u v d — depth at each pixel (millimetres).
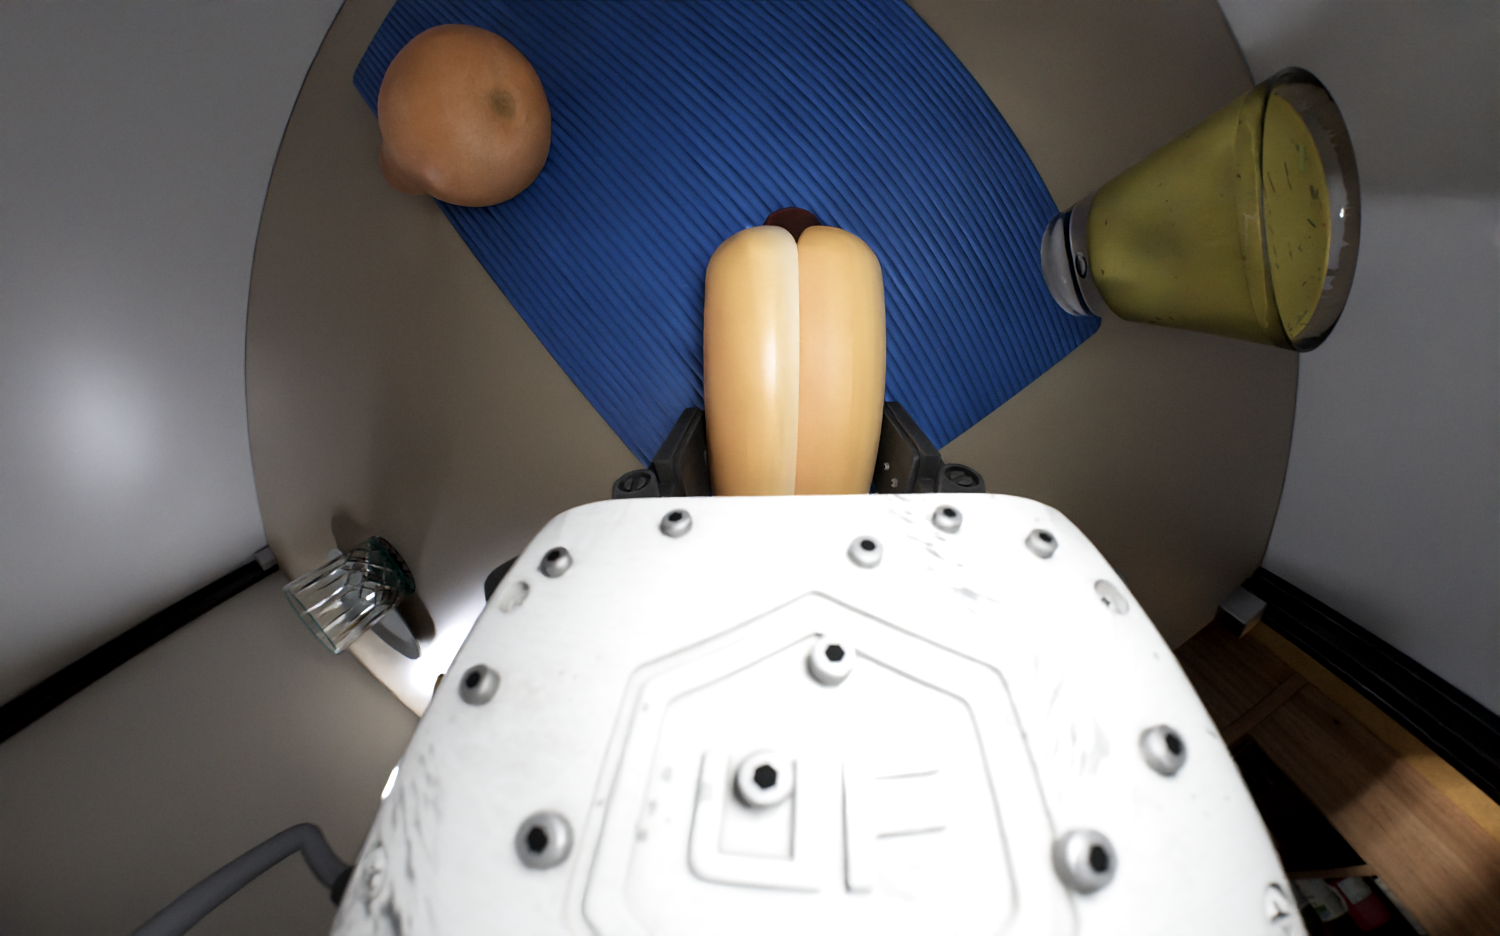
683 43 73
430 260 119
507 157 71
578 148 95
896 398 126
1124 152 64
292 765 222
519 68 54
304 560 298
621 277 117
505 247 113
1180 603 156
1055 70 57
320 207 101
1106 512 136
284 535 287
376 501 197
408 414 158
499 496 173
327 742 301
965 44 62
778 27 68
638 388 136
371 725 397
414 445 167
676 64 78
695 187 101
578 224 109
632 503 50
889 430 95
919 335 115
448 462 169
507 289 121
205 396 128
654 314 123
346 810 254
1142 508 131
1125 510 133
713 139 92
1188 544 134
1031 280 97
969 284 103
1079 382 113
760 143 91
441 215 109
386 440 169
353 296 128
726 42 72
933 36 61
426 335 137
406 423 161
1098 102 57
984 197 88
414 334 137
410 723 472
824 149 90
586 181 101
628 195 103
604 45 73
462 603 229
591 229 110
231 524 232
